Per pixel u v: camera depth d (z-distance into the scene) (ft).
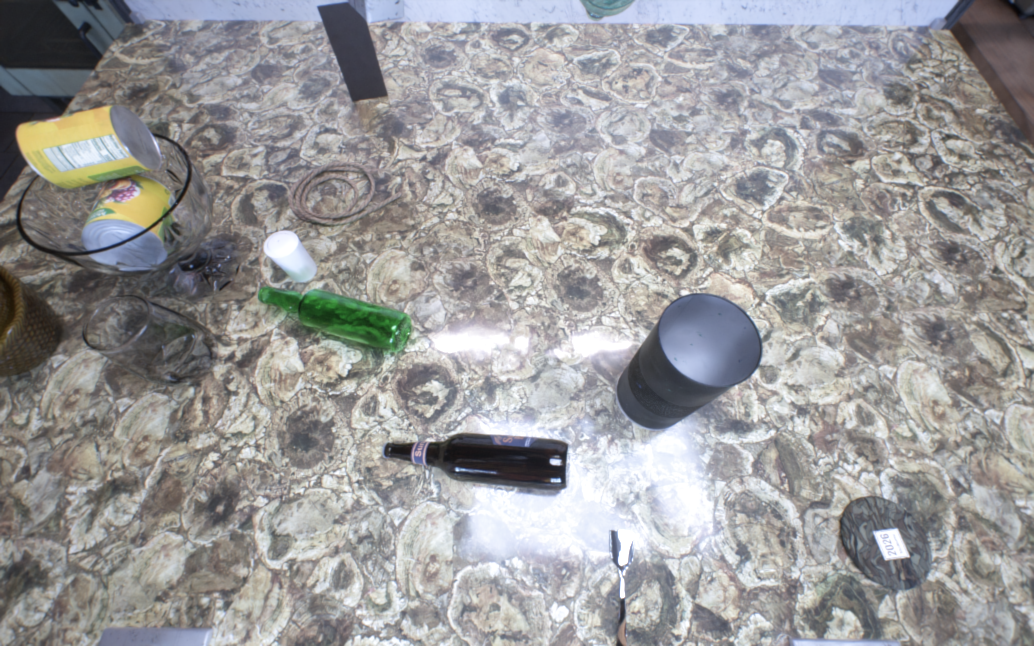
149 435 1.860
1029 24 3.375
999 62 3.168
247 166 2.555
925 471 1.794
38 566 1.642
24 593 1.604
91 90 2.857
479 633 1.550
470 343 2.051
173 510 1.729
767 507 1.734
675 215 2.392
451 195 2.456
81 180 1.683
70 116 1.602
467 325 2.093
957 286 2.190
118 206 1.663
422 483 1.774
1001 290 2.179
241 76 2.920
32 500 1.745
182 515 1.721
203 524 1.706
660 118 2.737
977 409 1.910
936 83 2.888
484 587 1.612
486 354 2.026
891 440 1.850
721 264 2.249
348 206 2.390
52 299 2.157
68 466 1.803
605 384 1.961
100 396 1.936
